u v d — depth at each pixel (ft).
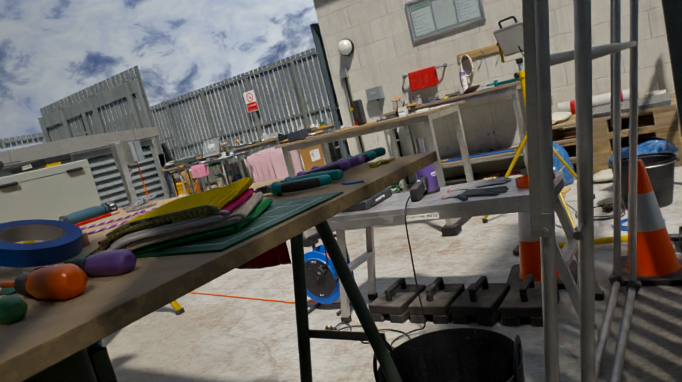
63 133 29.217
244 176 32.462
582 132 2.716
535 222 2.803
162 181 15.618
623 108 12.119
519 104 14.629
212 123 36.208
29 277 1.543
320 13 18.929
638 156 9.904
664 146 10.130
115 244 1.861
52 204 4.101
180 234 1.836
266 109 33.239
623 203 9.995
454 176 17.061
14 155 12.192
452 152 17.542
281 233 1.785
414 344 4.759
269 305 9.190
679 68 2.481
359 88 18.848
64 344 1.153
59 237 2.284
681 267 6.495
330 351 6.767
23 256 2.116
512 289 6.649
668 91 13.818
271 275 11.107
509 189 6.040
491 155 15.509
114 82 25.554
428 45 17.044
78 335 1.180
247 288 10.582
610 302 5.900
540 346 5.623
